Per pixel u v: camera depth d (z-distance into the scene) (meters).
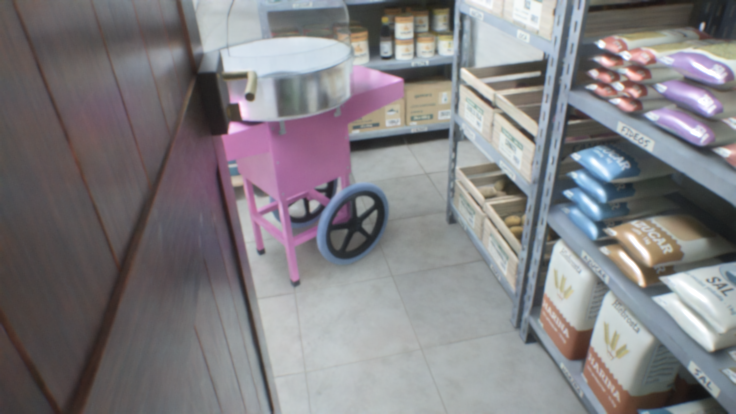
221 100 0.811
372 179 2.734
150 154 0.485
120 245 0.371
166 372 0.418
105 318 0.325
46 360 0.249
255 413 0.952
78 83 0.336
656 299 1.070
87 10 0.371
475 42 2.820
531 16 1.367
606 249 1.219
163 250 0.460
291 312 1.875
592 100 1.164
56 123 0.295
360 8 3.005
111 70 0.406
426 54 2.804
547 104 1.332
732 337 0.954
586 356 1.463
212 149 0.837
